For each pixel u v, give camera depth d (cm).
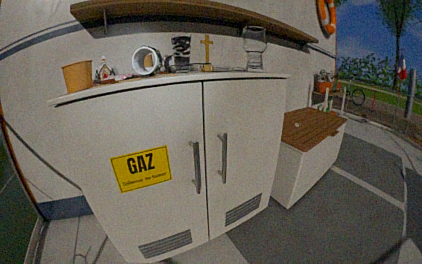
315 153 76.6
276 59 115.1
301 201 85.9
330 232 59.2
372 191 73.6
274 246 61.2
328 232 59.7
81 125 28.3
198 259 58.4
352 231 53.7
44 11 34.6
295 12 113.3
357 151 129.2
